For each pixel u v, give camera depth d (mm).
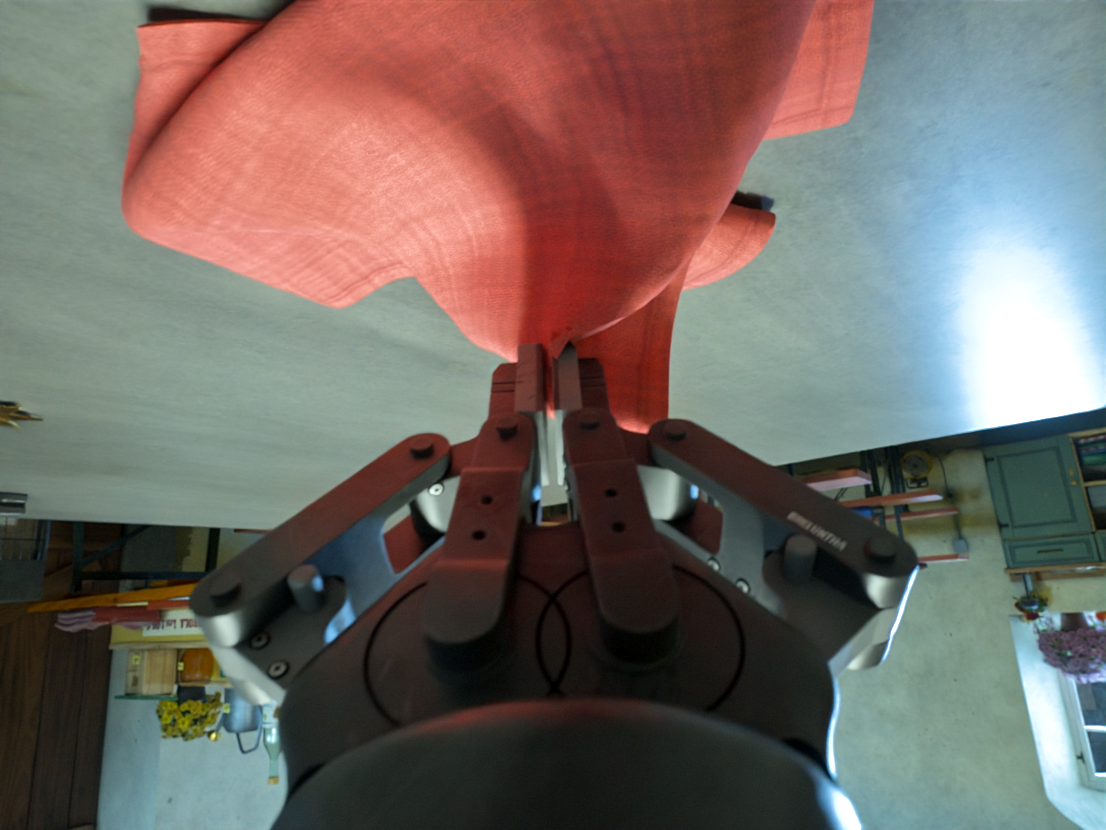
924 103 187
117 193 203
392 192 193
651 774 62
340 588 125
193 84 156
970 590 4497
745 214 223
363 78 151
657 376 209
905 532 4786
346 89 152
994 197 236
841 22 156
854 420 552
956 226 254
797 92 175
